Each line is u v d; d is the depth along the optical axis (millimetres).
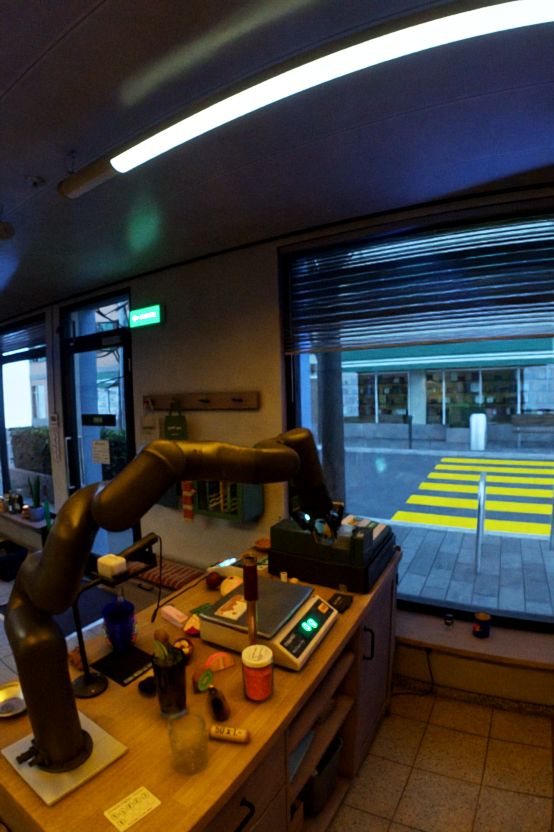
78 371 3647
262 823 764
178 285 2674
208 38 845
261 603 1154
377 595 1411
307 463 905
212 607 1134
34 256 2284
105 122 1147
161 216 1900
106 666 980
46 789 568
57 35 765
